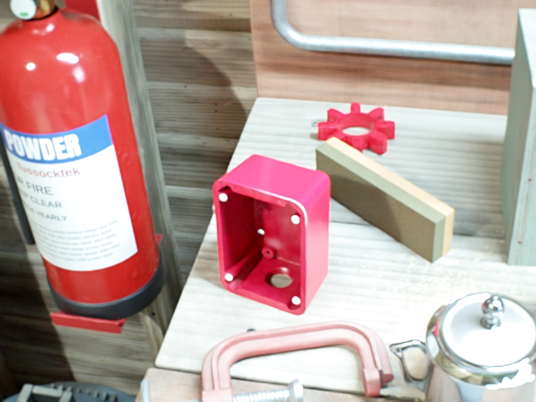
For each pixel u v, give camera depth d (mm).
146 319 1358
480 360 590
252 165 719
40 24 881
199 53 1122
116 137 955
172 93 1173
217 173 1255
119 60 935
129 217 1024
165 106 1192
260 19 934
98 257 1030
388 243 805
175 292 1378
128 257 1053
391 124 907
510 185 774
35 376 1715
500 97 931
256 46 958
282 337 710
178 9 1087
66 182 951
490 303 588
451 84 935
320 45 913
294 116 964
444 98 949
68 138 915
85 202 974
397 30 906
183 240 1358
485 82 923
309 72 965
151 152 1211
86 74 889
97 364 1635
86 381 1690
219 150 1222
